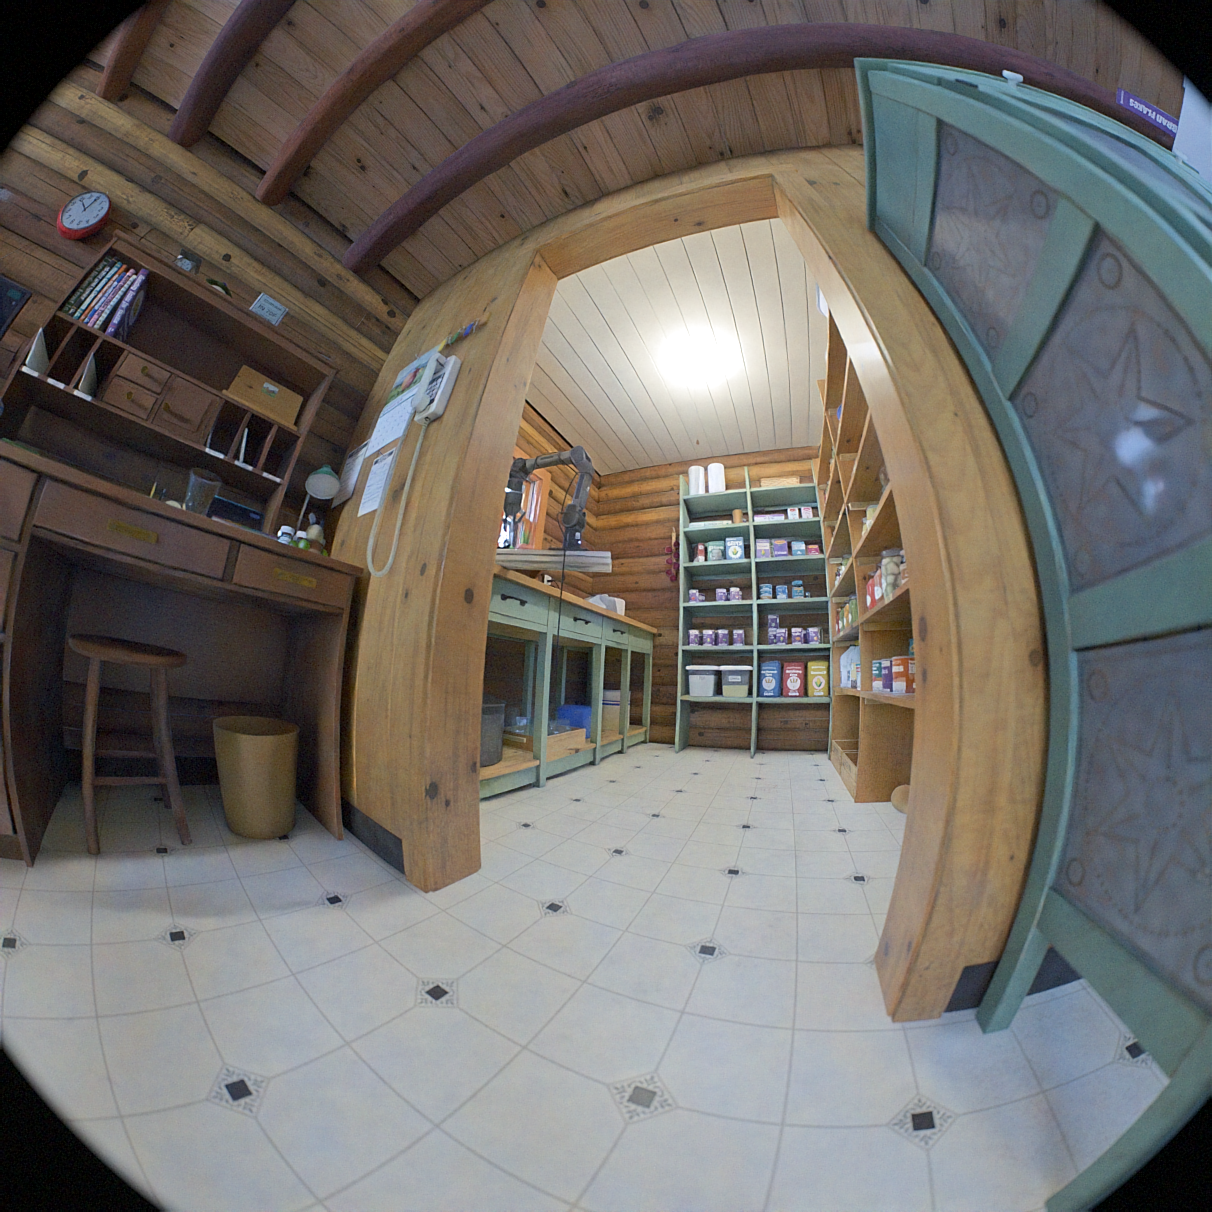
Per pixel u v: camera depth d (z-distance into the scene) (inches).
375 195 30.11
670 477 123.30
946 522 14.06
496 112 21.35
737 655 101.37
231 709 30.24
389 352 53.25
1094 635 7.37
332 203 28.26
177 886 9.21
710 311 62.08
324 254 33.80
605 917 23.29
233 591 21.31
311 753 30.70
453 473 29.96
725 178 26.94
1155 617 4.15
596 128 25.85
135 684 17.92
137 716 17.80
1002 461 13.29
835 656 79.90
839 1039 8.73
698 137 26.58
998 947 7.79
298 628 37.10
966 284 10.92
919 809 14.97
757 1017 11.85
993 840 9.87
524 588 57.58
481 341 34.91
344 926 15.22
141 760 16.97
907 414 16.16
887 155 9.80
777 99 17.92
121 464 15.60
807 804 48.80
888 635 49.70
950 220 9.03
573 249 38.84
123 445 15.29
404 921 18.17
